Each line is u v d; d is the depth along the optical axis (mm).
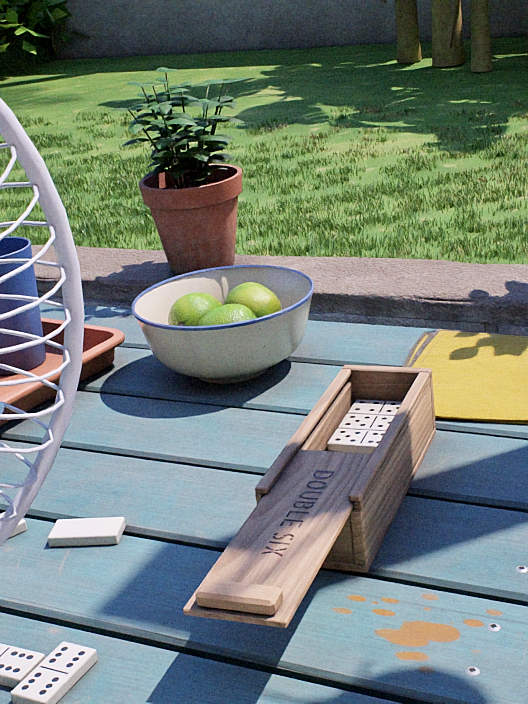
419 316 1119
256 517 670
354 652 620
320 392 947
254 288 1002
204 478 828
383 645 623
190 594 690
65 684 613
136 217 4509
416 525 734
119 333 1048
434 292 1116
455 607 648
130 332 1135
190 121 1154
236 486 811
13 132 407
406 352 1006
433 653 611
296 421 900
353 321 1155
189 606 593
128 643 651
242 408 945
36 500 825
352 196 4434
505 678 586
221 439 885
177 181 1248
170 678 617
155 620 669
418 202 4290
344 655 618
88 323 1175
